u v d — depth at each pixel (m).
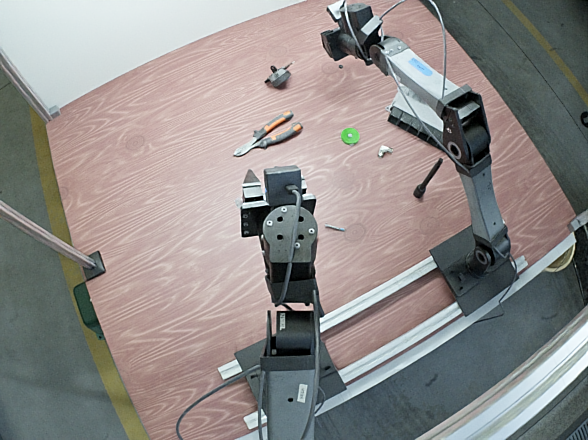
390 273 1.018
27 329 1.646
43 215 1.834
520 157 1.130
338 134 1.142
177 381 0.926
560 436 1.483
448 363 1.632
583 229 1.649
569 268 1.763
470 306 0.953
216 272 1.016
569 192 1.898
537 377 0.226
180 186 1.089
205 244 1.038
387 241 1.044
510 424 0.216
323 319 0.951
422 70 0.783
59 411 1.527
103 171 1.103
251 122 1.152
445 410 1.564
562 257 1.579
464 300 0.958
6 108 2.055
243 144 1.129
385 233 1.051
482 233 0.846
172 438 0.877
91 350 1.632
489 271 0.916
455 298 0.963
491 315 1.697
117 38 1.074
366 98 1.182
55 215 1.835
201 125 1.149
